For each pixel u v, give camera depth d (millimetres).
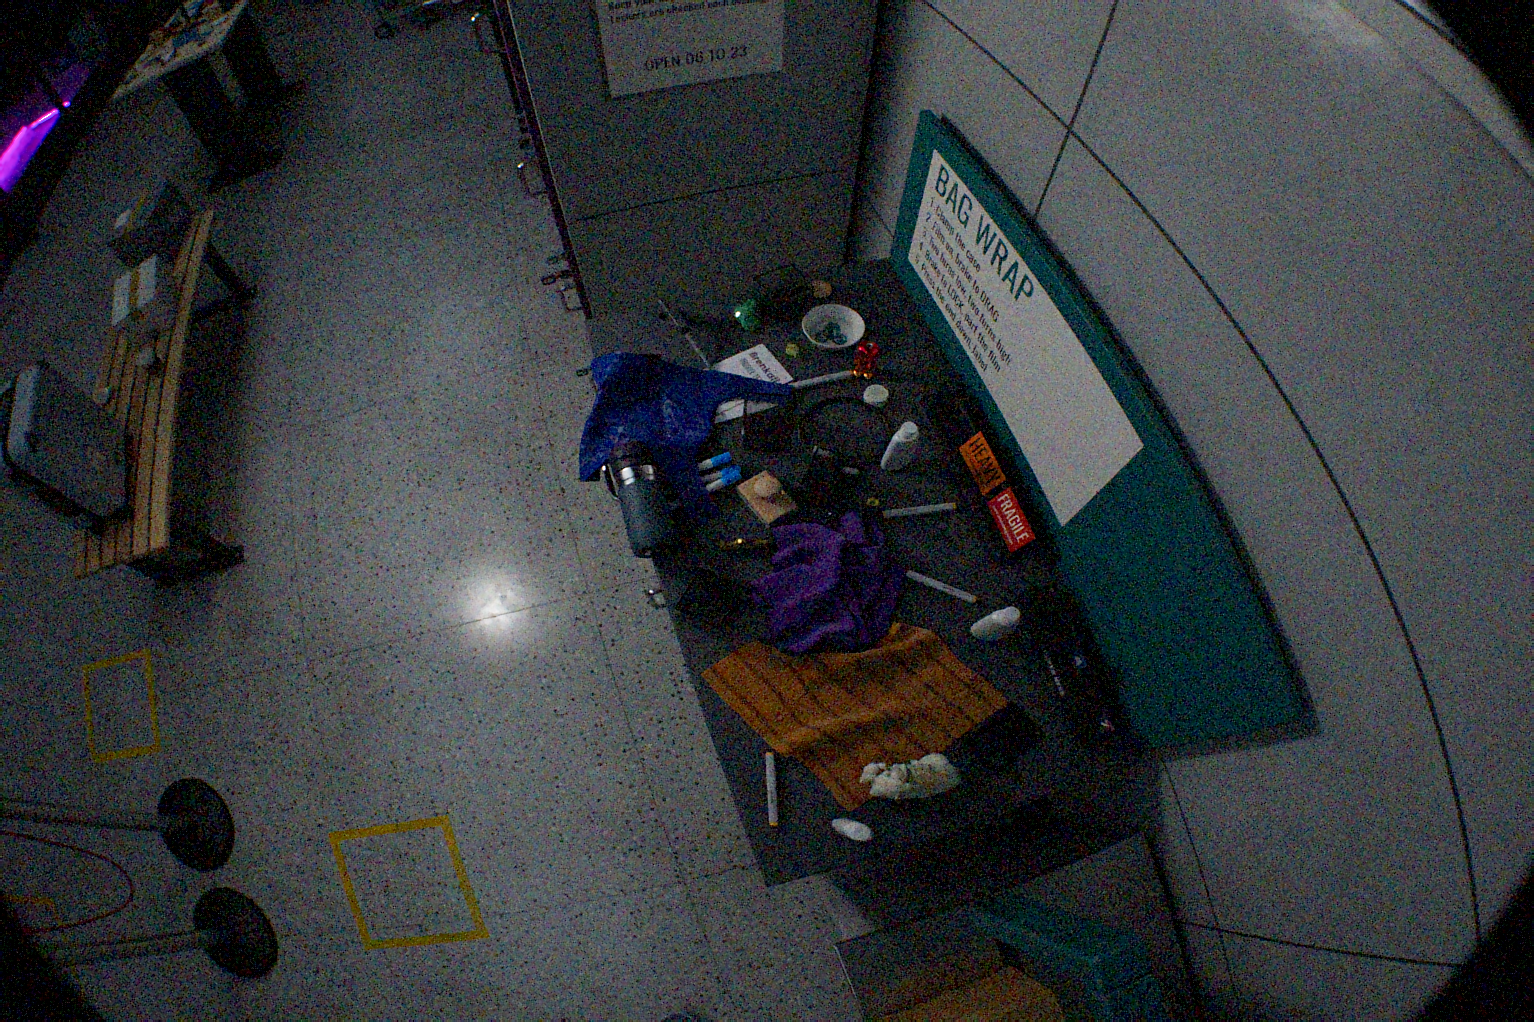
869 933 1074
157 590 2078
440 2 3508
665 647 2043
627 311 1411
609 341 1381
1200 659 851
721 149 1340
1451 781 470
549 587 2112
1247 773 833
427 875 1750
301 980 1565
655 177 1365
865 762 1068
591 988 1631
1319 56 408
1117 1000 589
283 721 1917
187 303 2049
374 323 2526
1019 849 1474
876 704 1105
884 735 1086
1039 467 1157
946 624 1159
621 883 1767
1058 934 744
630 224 1473
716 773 1899
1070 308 922
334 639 2032
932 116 1076
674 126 1251
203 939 1418
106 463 1600
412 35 3552
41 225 3078
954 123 1073
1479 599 436
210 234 2225
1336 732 651
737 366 1351
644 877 1775
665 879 1774
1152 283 793
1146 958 608
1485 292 360
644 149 1286
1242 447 734
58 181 3287
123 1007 1394
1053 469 1114
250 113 3303
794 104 1269
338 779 1854
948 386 1286
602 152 1263
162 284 1962
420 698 1967
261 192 2928
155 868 1665
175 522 1821
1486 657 430
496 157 2918
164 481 1758
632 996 1624
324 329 2524
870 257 1666
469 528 2186
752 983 1648
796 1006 1617
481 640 2044
